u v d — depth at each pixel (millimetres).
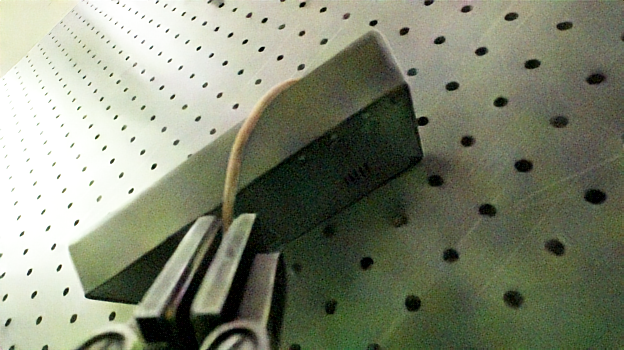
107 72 355
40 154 332
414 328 125
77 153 301
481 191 137
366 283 140
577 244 116
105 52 382
